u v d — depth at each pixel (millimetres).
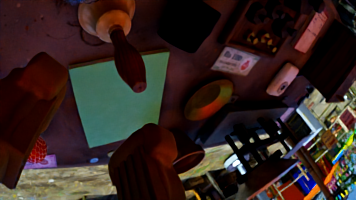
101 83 342
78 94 334
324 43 623
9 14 194
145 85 174
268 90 640
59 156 438
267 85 656
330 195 903
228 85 516
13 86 51
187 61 414
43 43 252
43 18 228
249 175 492
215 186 3988
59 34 257
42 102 56
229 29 380
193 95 471
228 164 4018
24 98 51
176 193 76
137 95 402
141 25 313
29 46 242
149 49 353
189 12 281
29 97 53
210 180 4109
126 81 176
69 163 475
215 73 482
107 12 221
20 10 201
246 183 487
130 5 265
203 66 446
